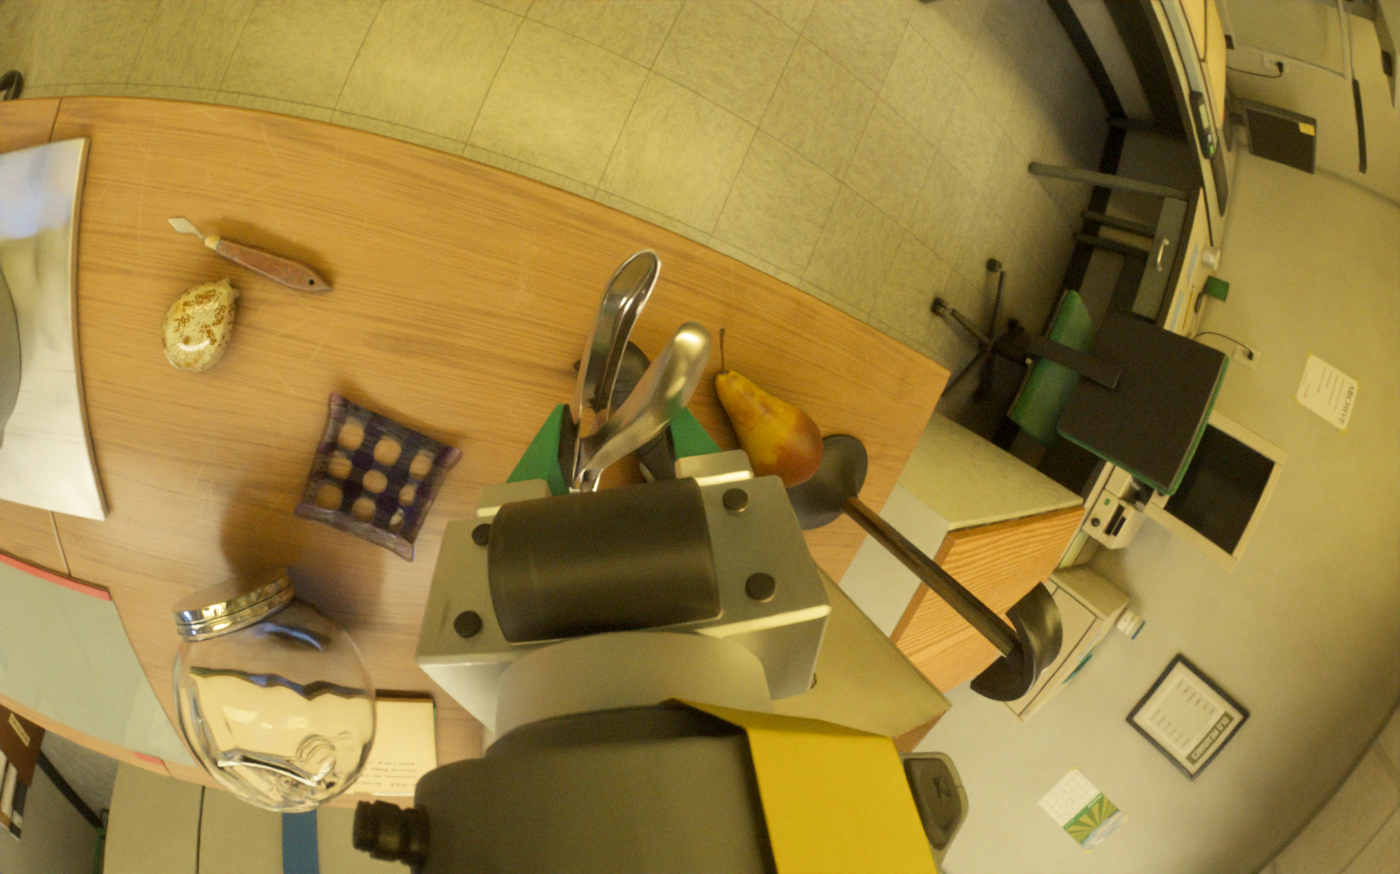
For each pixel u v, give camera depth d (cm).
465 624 8.8
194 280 18.8
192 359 18.4
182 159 14.9
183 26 33.6
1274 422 104.1
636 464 40.5
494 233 27.8
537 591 8.5
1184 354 87.6
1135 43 102.3
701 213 110.5
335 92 62.5
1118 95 144.7
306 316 24.1
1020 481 109.7
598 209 30.1
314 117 62.7
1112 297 167.6
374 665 37.0
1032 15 118.6
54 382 12.7
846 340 44.6
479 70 74.4
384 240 24.7
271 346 23.5
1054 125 148.4
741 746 5.6
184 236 17.2
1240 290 117.4
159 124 12.7
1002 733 179.5
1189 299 114.0
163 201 15.2
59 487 14.6
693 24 86.8
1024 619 27.7
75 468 15.5
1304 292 89.7
